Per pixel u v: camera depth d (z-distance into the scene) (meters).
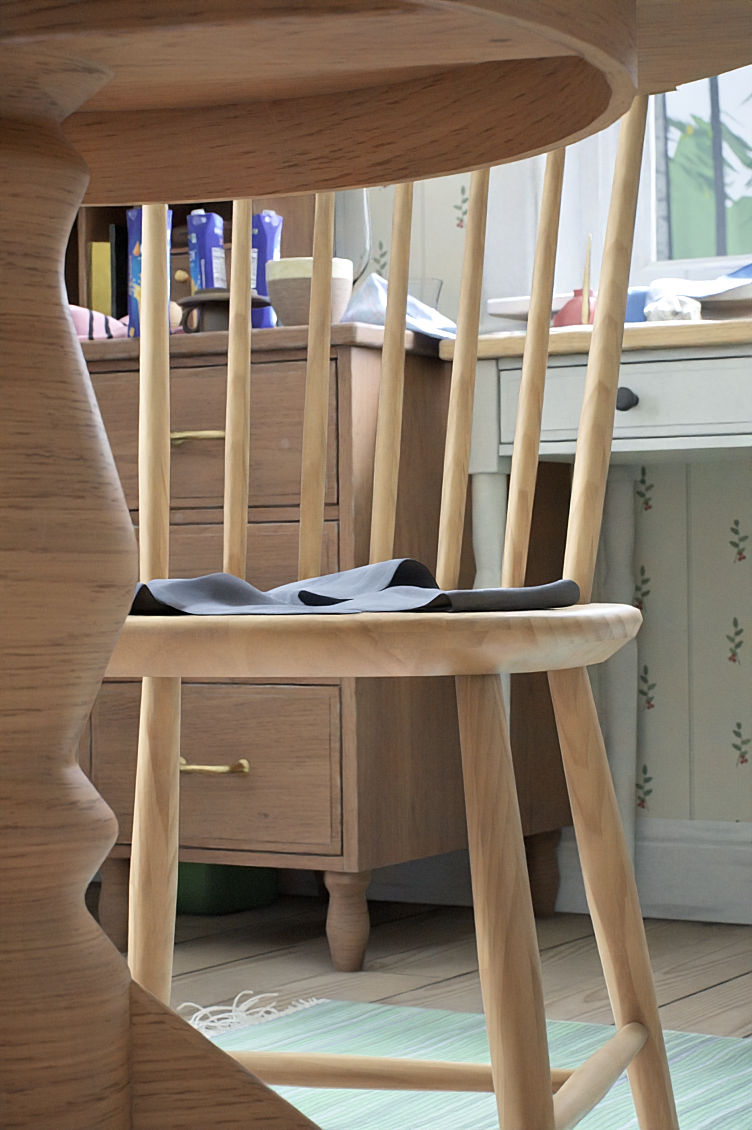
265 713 2.936
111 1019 1.042
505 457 2.979
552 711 3.311
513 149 1.196
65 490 1.023
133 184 1.332
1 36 1.008
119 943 3.075
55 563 1.012
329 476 2.891
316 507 1.695
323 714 2.896
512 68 1.196
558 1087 1.474
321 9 0.972
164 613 1.415
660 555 3.331
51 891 1.036
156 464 1.688
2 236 1.032
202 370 2.980
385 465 1.693
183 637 1.329
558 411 2.922
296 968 2.948
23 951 1.021
